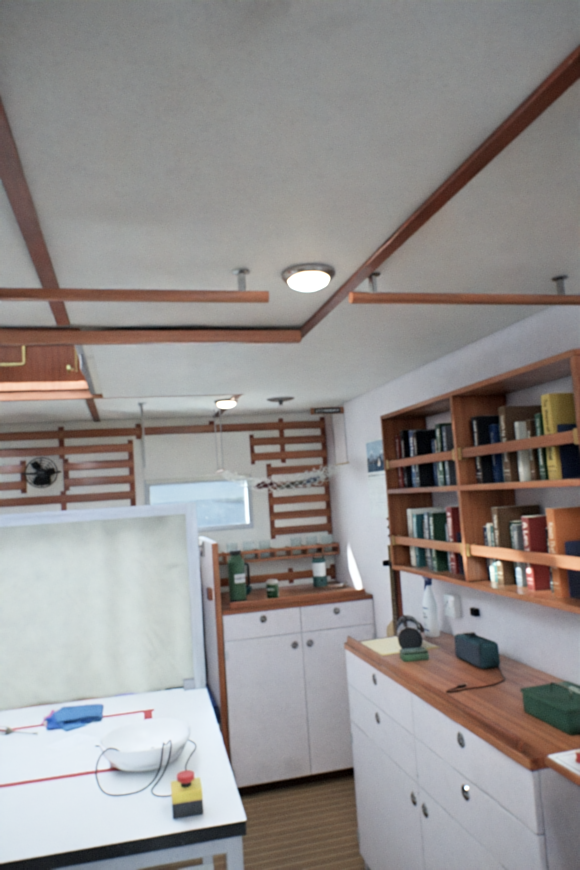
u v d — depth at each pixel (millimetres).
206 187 1099
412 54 794
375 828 2468
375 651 2402
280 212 1216
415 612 3081
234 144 971
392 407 3237
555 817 1473
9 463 3828
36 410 3434
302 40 757
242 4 695
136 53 760
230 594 3585
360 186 1132
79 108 858
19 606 2358
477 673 2161
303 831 2978
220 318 1907
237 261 1454
